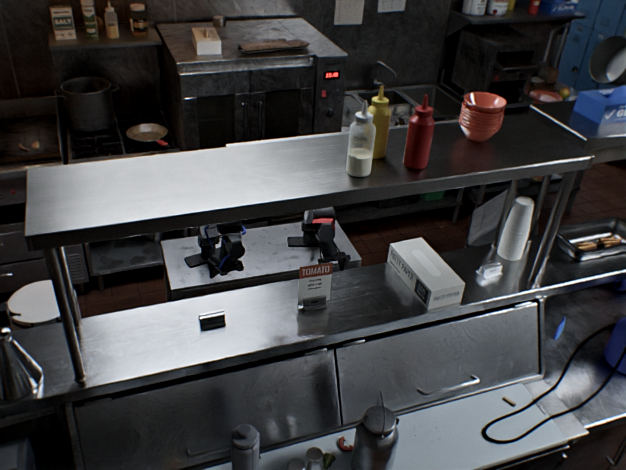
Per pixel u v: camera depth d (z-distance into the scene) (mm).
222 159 1611
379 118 1584
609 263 2141
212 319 1767
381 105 1576
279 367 1746
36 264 3458
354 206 4366
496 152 1730
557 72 4591
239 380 1711
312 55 3356
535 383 2074
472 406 1949
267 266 2543
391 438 1616
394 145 1735
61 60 3571
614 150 1965
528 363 2047
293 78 3345
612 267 2122
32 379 1539
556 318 2389
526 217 2033
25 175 3168
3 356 1478
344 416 1842
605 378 2134
